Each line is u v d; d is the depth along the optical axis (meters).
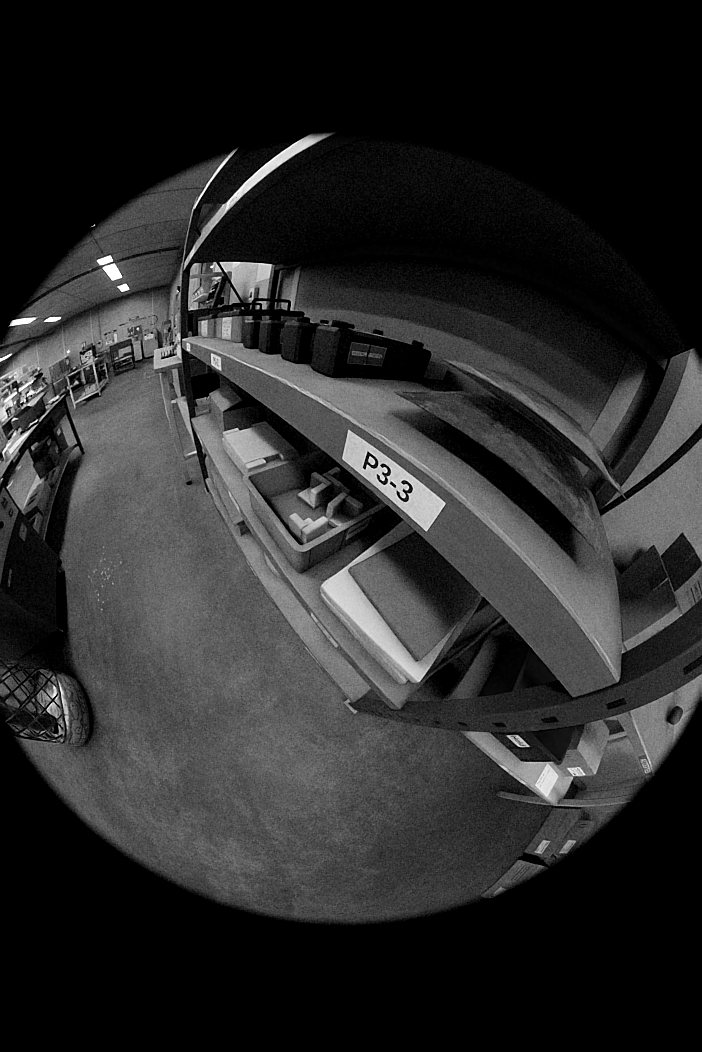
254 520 0.632
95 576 0.797
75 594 0.673
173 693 0.637
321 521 0.576
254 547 1.072
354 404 0.196
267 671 0.827
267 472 0.611
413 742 0.709
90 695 0.420
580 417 0.290
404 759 0.651
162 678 0.659
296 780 0.537
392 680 0.429
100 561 0.861
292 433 0.987
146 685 0.606
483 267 0.230
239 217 0.142
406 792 0.536
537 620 0.113
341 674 0.785
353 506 0.648
